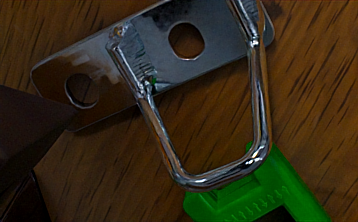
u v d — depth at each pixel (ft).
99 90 0.712
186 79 0.696
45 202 0.808
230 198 0.728
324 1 0.660
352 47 0.679
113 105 0.718
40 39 0.709
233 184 0.754
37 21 0.699
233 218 0.723
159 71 0.695
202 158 0.757
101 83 0.708
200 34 0.690
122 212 0.803
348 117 0.716
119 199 0.794
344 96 0.706
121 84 0.706
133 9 0.684
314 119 0.722
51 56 0.703
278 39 0.684
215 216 0.725
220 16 0.661
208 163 0.759
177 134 0.746
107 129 0.752
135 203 0.795
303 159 0.746
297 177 0.732
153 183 0.779
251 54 0.642
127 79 0.681
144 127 0.746
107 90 0.711
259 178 0.698
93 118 0.728
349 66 0.689
